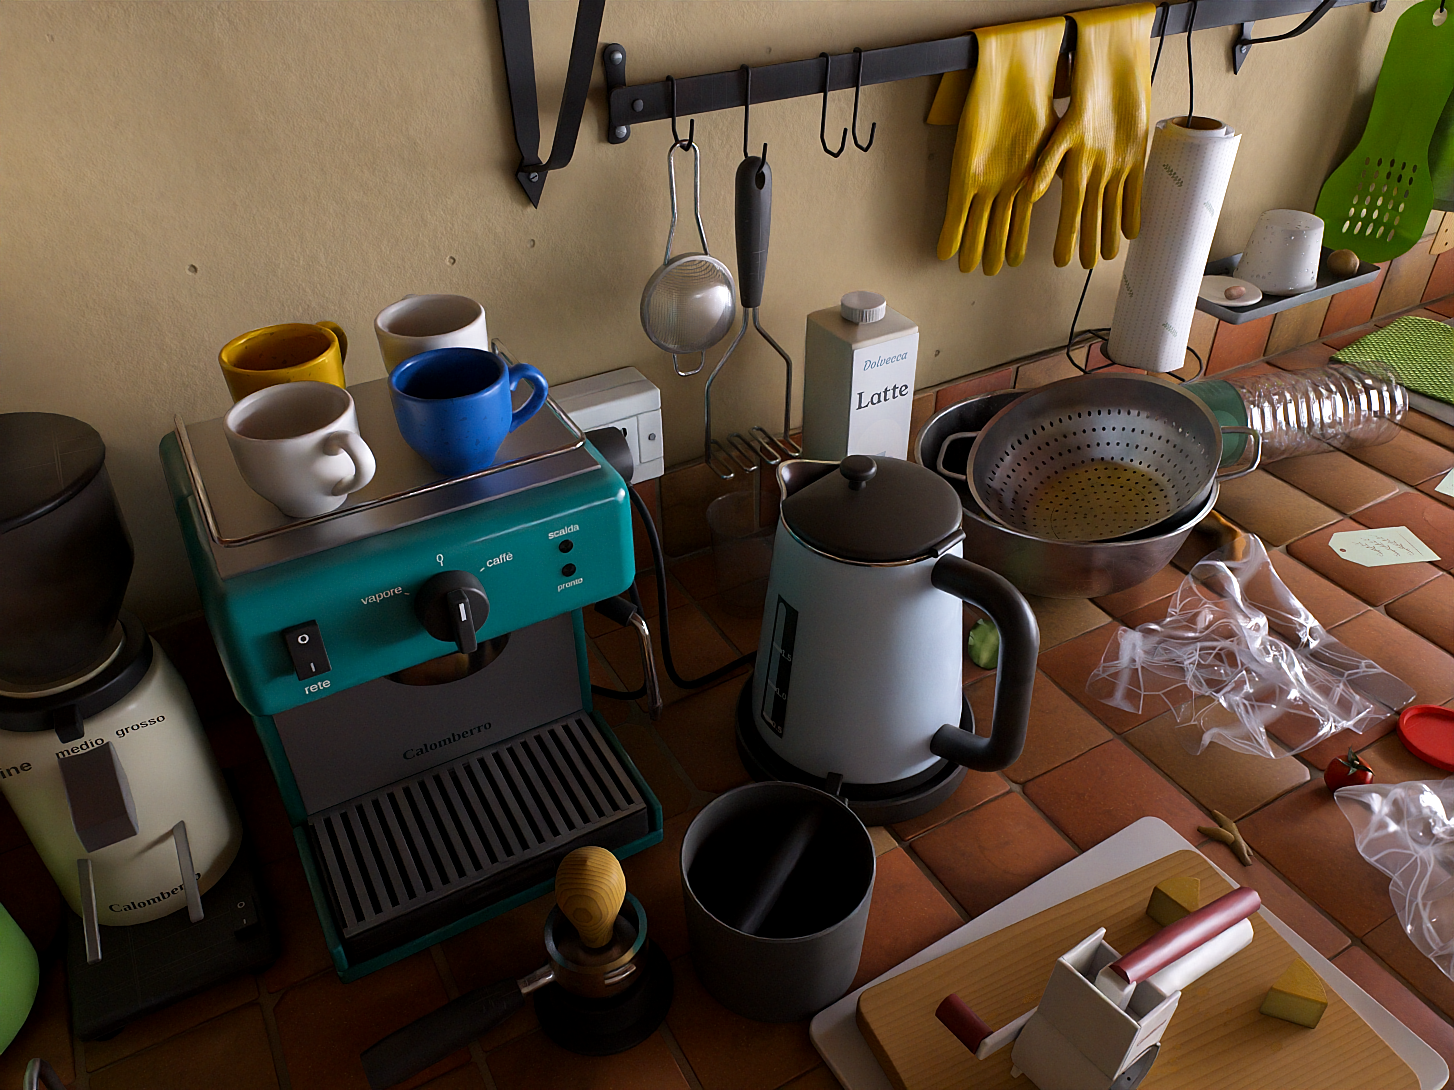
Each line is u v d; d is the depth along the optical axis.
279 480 0.530
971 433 1.043
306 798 0.715
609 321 0.882
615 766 0.756
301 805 0.719
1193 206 0.998
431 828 0.715
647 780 0.817
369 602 0.544
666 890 0.740
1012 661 0.676
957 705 0.786
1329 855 0.756
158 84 0.648
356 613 0.544
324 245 0.742
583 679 0.788
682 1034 0.657
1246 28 1.058
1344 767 0.786
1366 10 1.139
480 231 0.791
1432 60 1.159
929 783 0.790
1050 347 1.163
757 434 1.021
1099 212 0.997
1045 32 0.898
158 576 0.803
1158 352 1.079
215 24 0.647
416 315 0.653
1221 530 1.035
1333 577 1.003
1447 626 0.947
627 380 0.888
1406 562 1.019
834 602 0.701
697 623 0.961
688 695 0.890
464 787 0.743
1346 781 0.782
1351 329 1.420
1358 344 1.360
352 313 0.775
